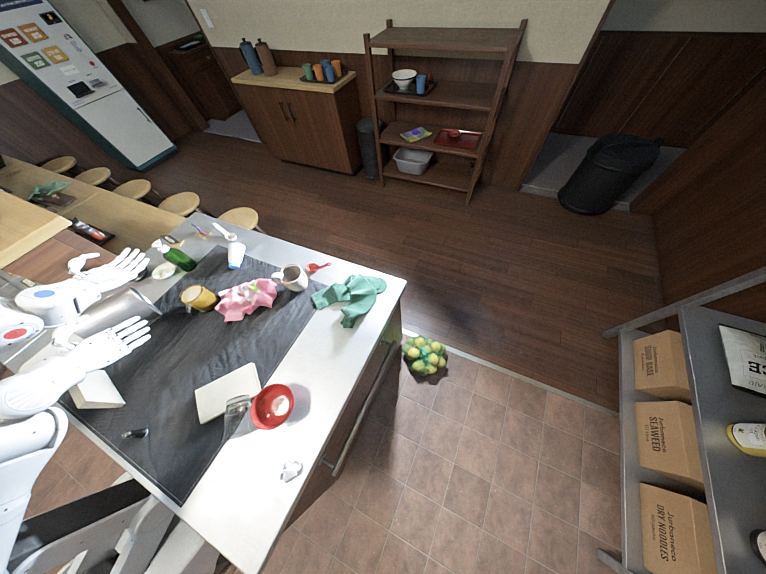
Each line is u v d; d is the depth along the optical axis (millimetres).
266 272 964
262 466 618
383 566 1070
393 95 1775
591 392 1377
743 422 850
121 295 758
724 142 1524
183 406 711
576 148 2664
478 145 1928
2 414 377
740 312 1187
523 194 2322
